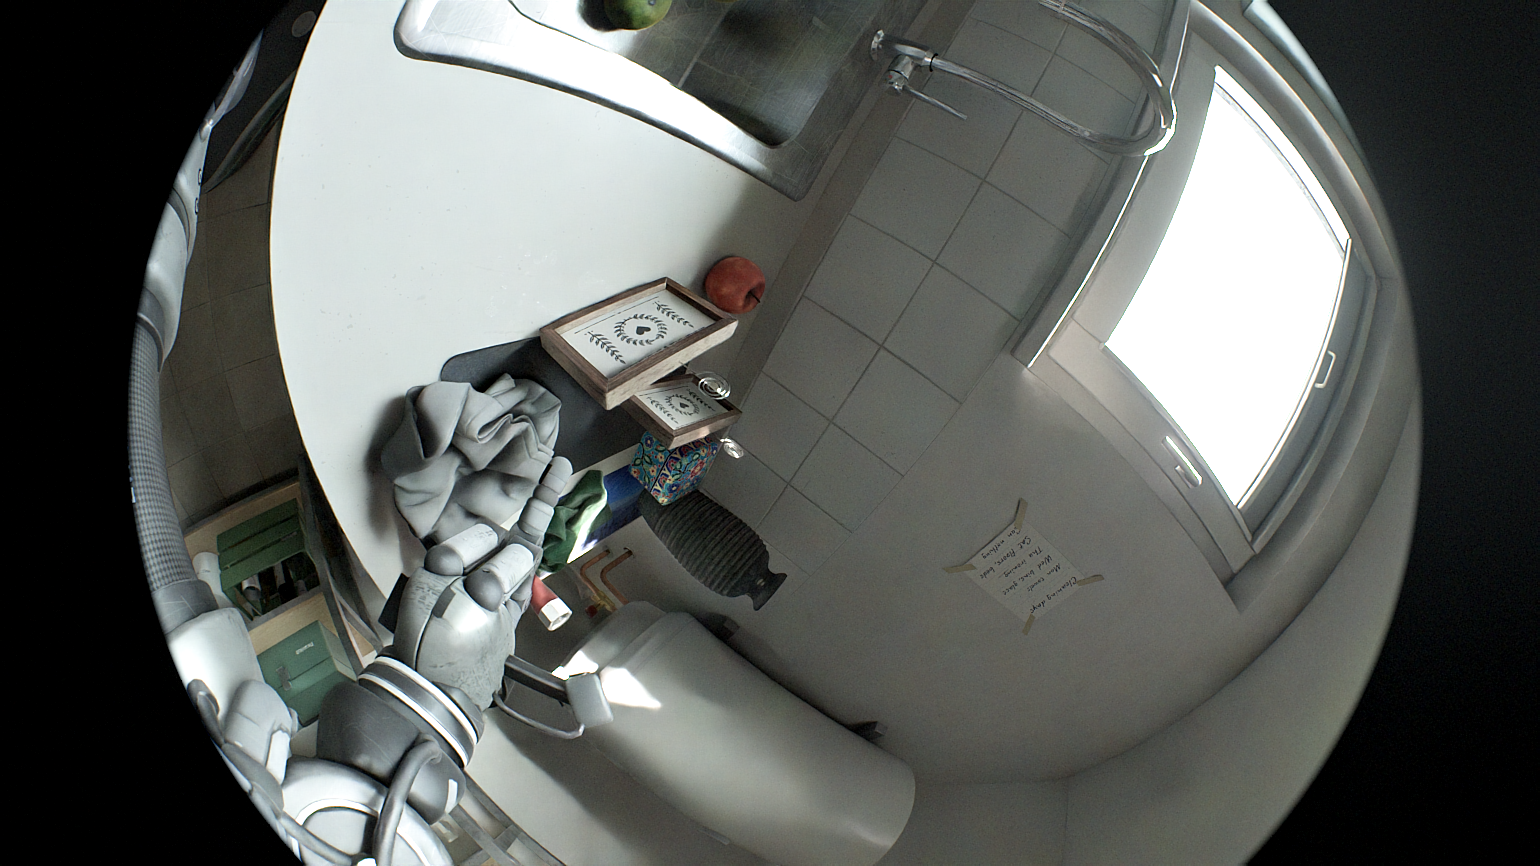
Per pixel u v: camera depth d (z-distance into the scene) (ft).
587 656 2.056
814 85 1.048
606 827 1.732
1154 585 1.276
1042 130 1.055
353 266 0.333
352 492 0.517
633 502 2.153
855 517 2.065
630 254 0.995
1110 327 1.382
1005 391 1.547
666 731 1.766
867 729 2.519
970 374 1.585
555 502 0.689
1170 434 1.301
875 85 1.231
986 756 2.107
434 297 0.549
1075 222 1.143
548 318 0.889
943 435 1.745
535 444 0.851
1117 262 1.262
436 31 0.167
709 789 1.586
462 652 0.294
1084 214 1.107
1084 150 0.988
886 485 1.928
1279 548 0.728
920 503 1.891
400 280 0.451
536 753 2.047
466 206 0.492
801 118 1.121
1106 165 0.957
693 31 1.012
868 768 1.924
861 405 1.877
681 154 0.864
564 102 0.498
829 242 1.693
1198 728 0.822
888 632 2.210
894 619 2.160
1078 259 1.133
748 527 2.137
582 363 0.833
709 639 2.548
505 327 0.777
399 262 0.427
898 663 2.245
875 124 1.387
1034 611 1.692
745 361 2.082
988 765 2.122
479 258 0.598
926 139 1.334
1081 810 1.220
